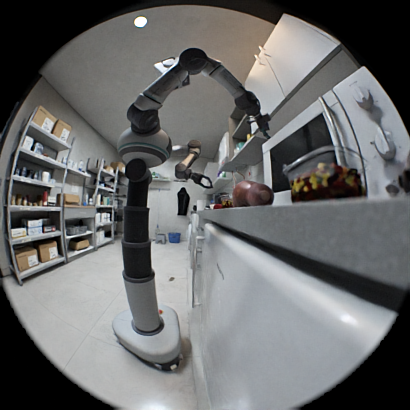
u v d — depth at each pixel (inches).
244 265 5.34
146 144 15.58
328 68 4.70
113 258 68.58
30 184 21.76
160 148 17.29
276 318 2.56
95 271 46.43
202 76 41.40
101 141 84.12
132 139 14.61
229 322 5.90
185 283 55.11
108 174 93.38
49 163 30.14
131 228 16.97
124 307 30.32
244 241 7.74
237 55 27.19
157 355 11.44
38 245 23.44
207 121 81.10
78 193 66.91
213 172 112.76
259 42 17.97
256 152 38.93
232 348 4.59
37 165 24.56
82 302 23.21
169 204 143.50
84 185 71.74
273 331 2.44
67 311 15.44
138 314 15.82
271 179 15.70
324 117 6.18
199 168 149.19
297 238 3.13
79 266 44.36
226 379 3.67
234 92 11.63
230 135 49.61
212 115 73.93
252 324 3.64
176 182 144.99
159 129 16.16
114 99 46.74
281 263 3.90
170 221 143.39
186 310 35.89
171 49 23.96
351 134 4.19
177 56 28.31
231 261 7.04
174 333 17.37
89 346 9.66
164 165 143.01
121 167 112.68
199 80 44.11
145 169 17.01
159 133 16.32
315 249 2.42
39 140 20.43
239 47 22.71
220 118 76.71
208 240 15.33
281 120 20.99
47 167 32.67
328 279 2.17
